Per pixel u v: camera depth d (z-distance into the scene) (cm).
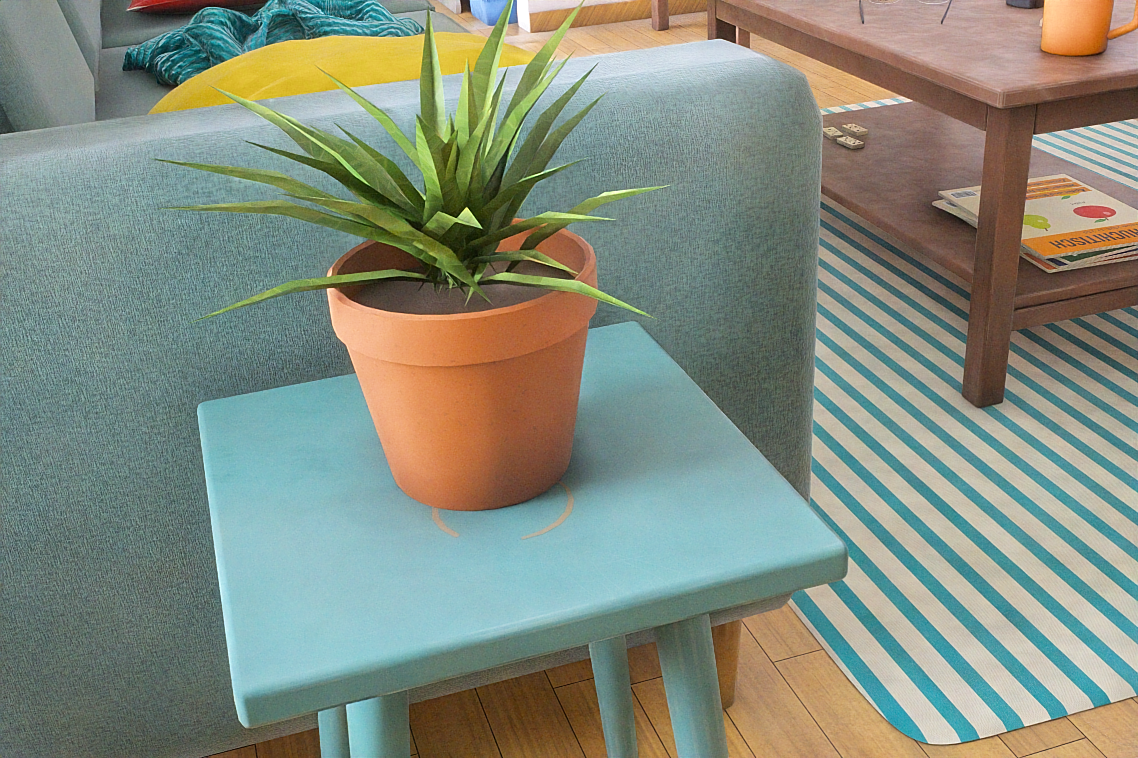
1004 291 157.0
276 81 114.9
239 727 95.4
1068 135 265.2
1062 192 185.7
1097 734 112.0
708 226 89.5
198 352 81.9
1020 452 153.9
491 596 60.3
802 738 113.8
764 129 88.1
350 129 81.9
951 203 185.7
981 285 157.8
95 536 85.2
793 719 116.0
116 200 77.2
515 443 64.9
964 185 196.9
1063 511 142.2
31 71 96.6
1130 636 122.6
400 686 57.5
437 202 59.4
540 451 66.3
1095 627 124.1
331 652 57.3
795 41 192.4
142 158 78.7
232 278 80.6
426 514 67.1
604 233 87.2
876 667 120.8
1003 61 150.9
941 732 112.6
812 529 63.7
